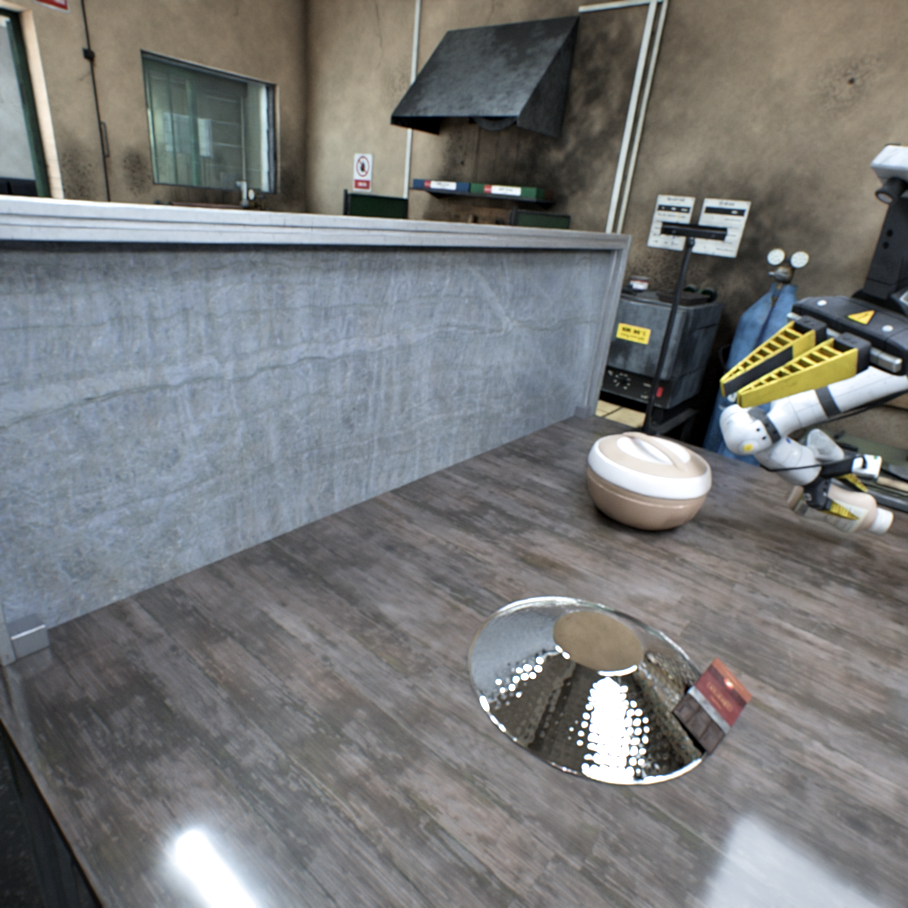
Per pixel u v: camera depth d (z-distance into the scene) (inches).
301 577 39.05
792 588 43.21
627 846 24.24
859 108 76.87
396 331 45.77
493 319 55.07
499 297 54.64
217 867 22.08
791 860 24.42
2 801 59.42
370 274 41.83
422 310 47.23
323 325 40.17
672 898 22.57
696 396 99.25
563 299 63.77
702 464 48.19
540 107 96.10
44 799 24.10
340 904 21.31
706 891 22.94
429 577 40.41
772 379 19.12
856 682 34.60
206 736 27.20
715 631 37.76
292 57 134.97
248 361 36.63
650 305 82.51
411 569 41.08
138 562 35.41
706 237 61.86
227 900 21.12
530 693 30.03
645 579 42.56
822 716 31.87
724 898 22.78
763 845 24.87
